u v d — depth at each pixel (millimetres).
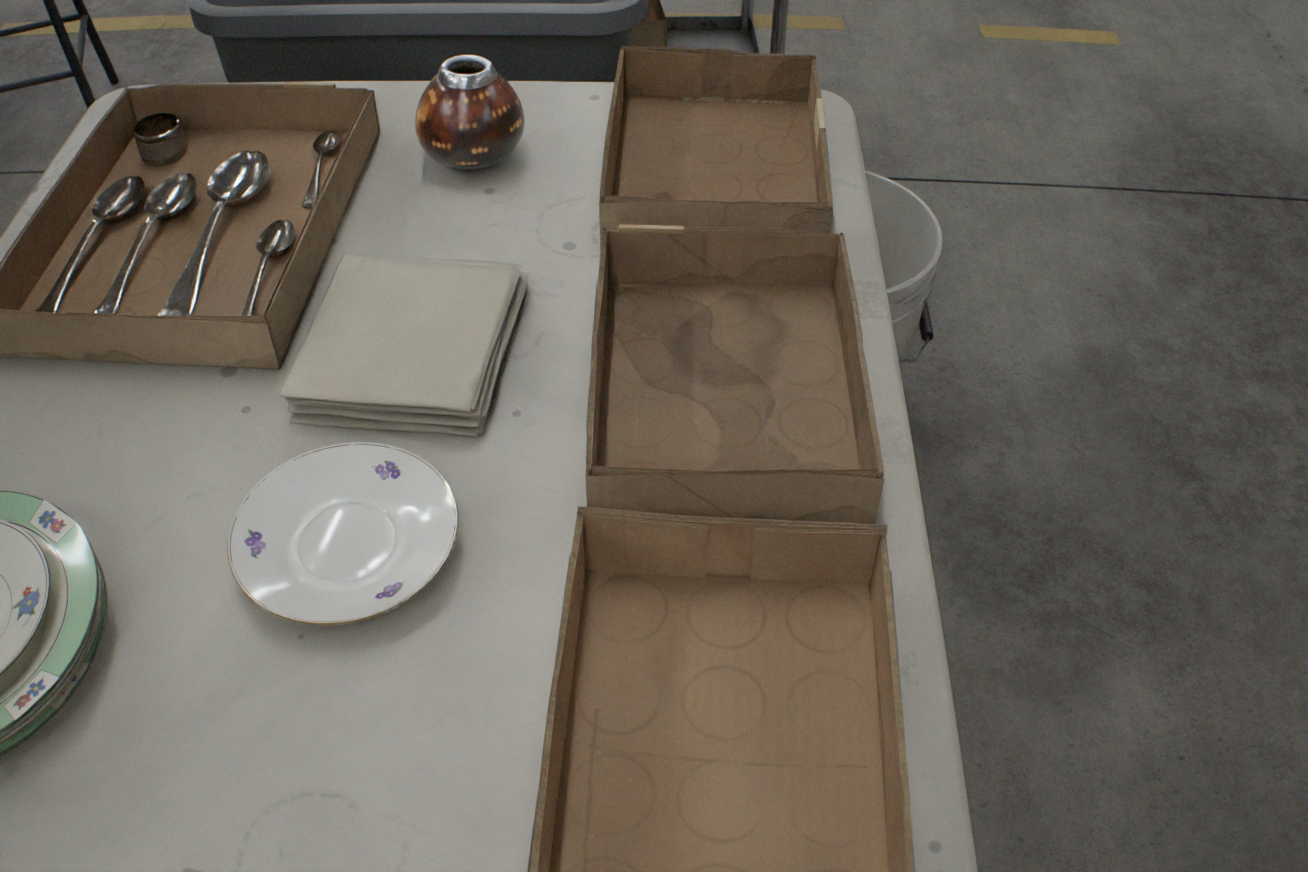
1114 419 1894
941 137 2469
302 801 627
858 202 1023
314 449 781
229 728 657
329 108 1069
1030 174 2381
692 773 642
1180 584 1661
